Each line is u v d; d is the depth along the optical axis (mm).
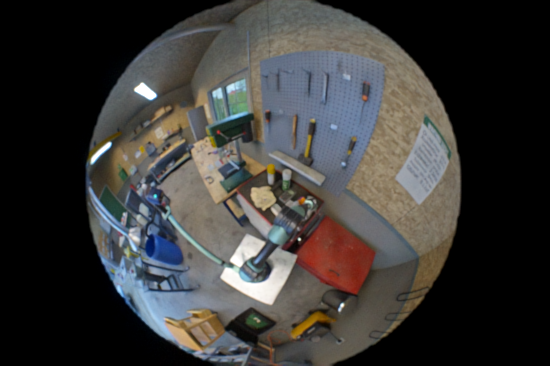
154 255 542
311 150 664
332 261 596
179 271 844
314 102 432
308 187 933
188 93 1854
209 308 586
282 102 568
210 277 1027
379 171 375
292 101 517
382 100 164
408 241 218
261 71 452
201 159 1506
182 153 3127
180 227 335
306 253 673
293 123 607
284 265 540
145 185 1001
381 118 227
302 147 705
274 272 510
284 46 222
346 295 515
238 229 1653
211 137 678
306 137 630
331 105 378
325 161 630
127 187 1122
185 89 1642
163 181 2542
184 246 1302
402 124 141
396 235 336
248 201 898
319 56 192
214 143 710
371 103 214
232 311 653
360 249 601
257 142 1093
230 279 457
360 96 233
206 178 1156
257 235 1593
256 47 282
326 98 368
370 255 528
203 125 2047
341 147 489
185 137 2889
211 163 1397
